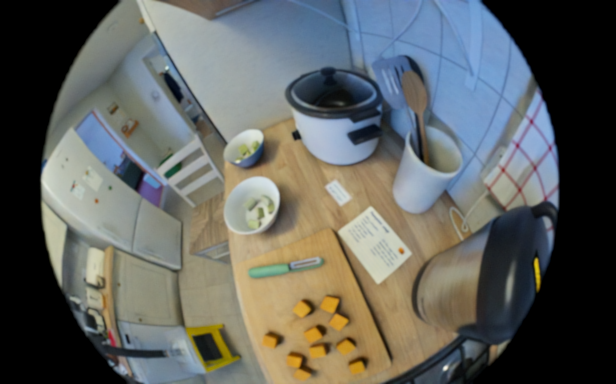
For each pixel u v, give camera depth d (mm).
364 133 323
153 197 2287
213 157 2244
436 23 111
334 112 304
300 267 321
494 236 76
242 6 249
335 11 318
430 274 200
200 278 1294
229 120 563
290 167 499
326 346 216
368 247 326
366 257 316
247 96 514
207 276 1294
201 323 1025
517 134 60
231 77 438
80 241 416
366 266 306
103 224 593
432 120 297
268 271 316
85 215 410
